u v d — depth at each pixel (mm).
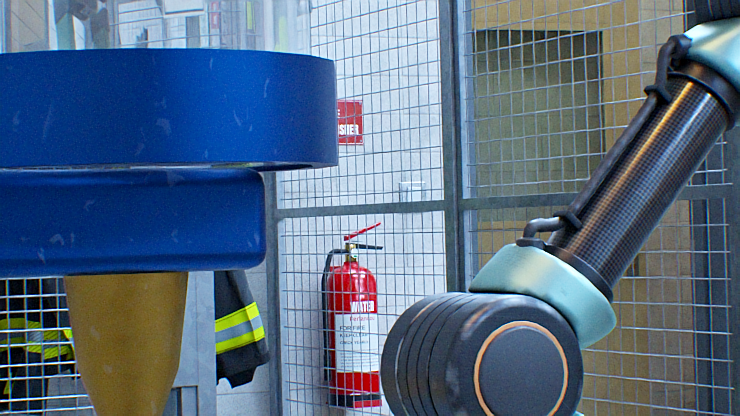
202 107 277
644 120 965
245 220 304
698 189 3648
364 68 5635
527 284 914
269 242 5424
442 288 5728
